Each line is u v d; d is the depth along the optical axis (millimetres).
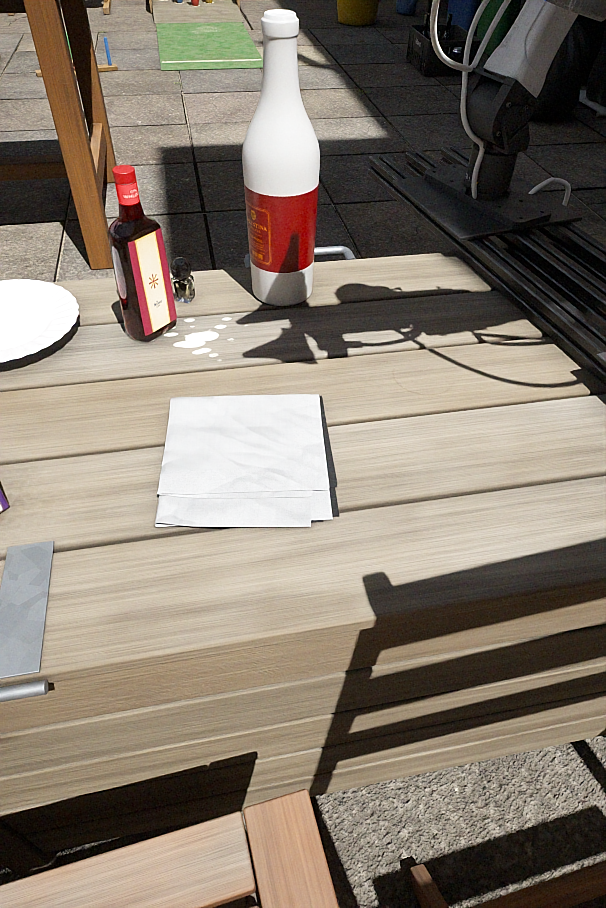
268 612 441
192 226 2055
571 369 653
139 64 3453
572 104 2848
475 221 817
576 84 2776
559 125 2873
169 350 660
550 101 2786
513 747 805
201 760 614
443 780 864
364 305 732
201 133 2689
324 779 743
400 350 675
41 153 2483
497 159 804
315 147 615
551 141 2717
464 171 913
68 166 1618
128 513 502
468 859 797
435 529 497
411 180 910
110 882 409
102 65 3336
